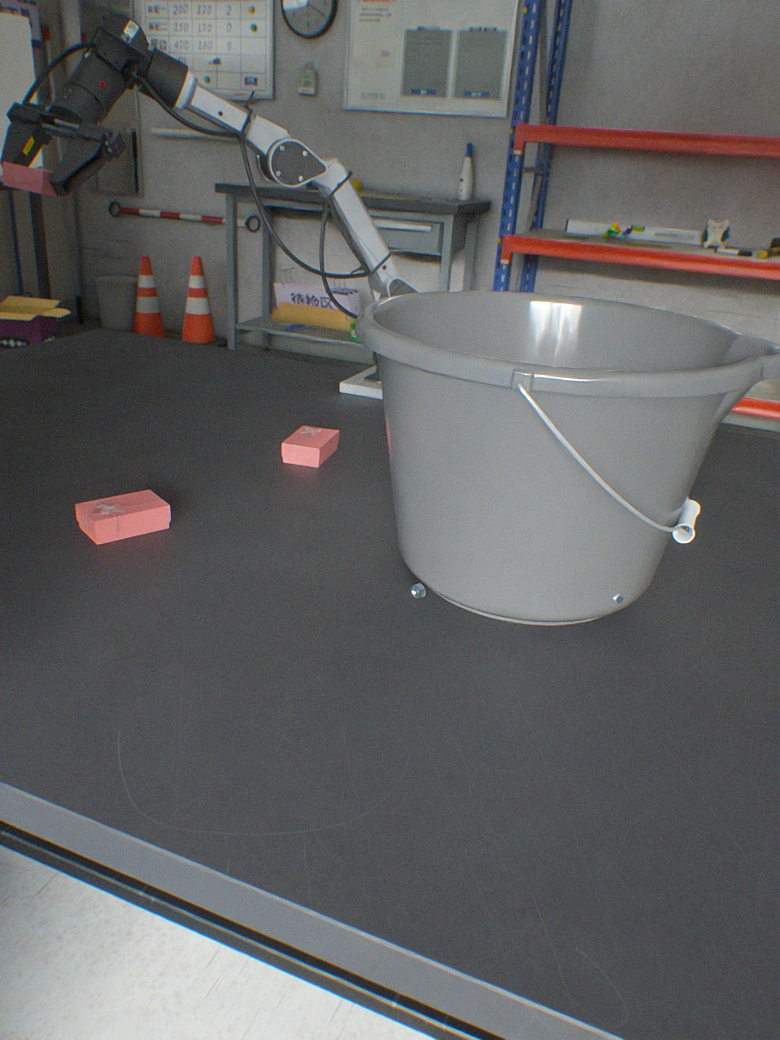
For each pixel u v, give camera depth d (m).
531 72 3.182
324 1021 0.903
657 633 0.751
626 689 0.670
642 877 0.497
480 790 0.556
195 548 0.852
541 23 3.267
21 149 1.038
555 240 3.373
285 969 0.504
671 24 3.416
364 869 0.490
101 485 0.986
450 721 0.620
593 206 3.775
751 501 1.057
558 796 0.555
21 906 1.013
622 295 3.858
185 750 0.575
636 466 0.654
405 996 0.481
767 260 3.097
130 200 4.742
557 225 3.865
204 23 4.191
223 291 4.705
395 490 0.780
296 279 4.497
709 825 0.538
